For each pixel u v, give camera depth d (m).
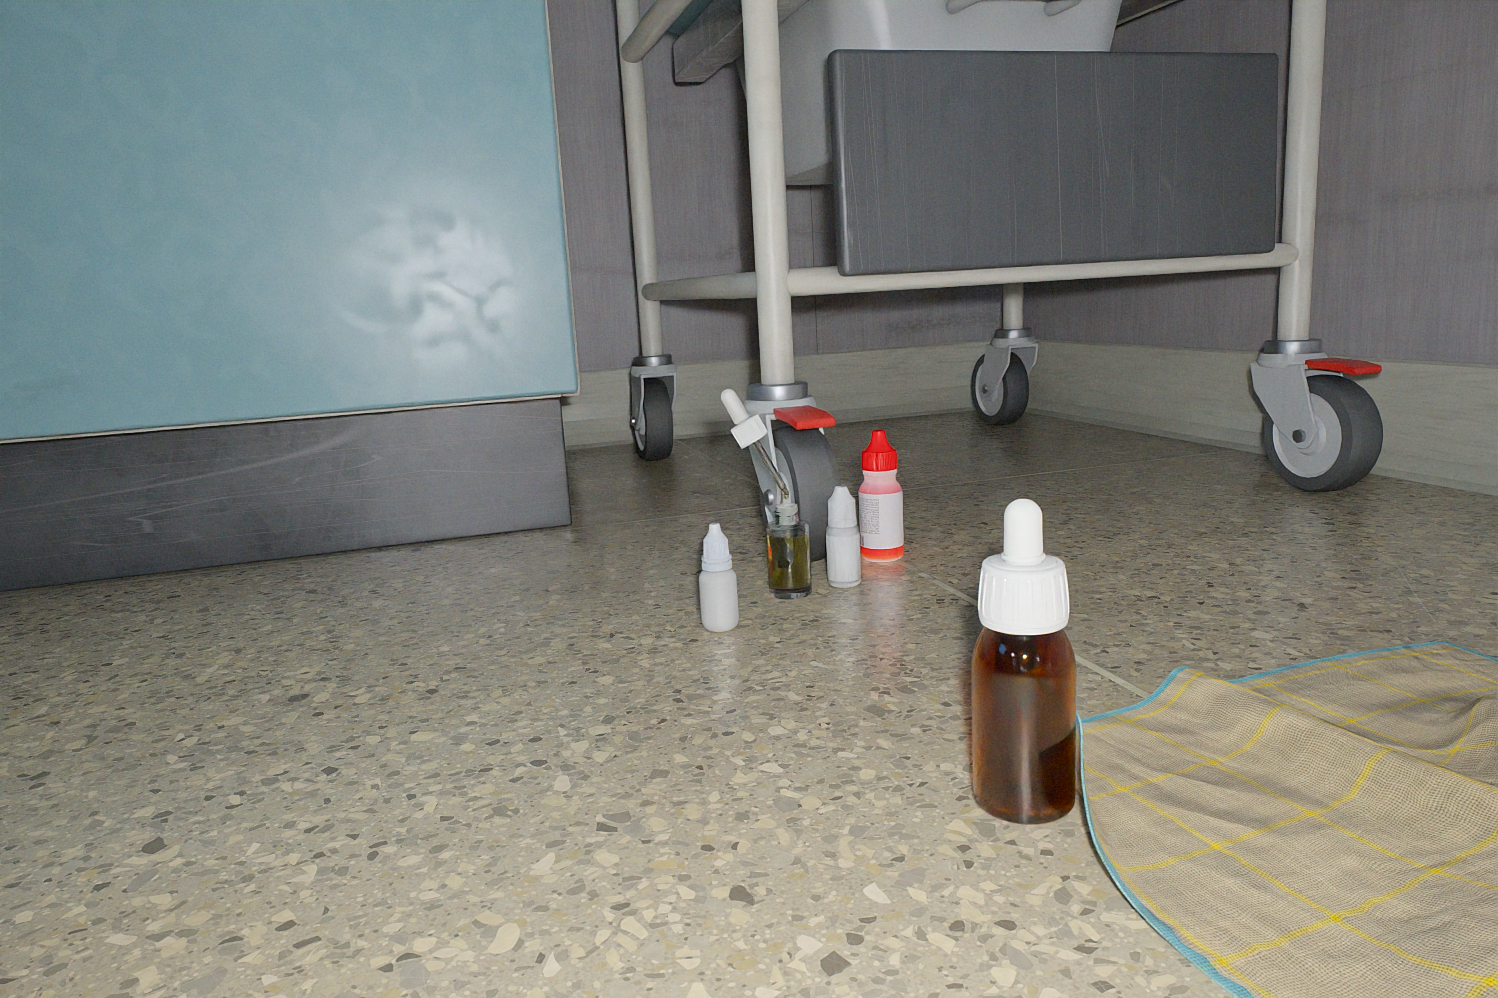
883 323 1.510
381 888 0.358
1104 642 0.553
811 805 0.398
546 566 0.776
